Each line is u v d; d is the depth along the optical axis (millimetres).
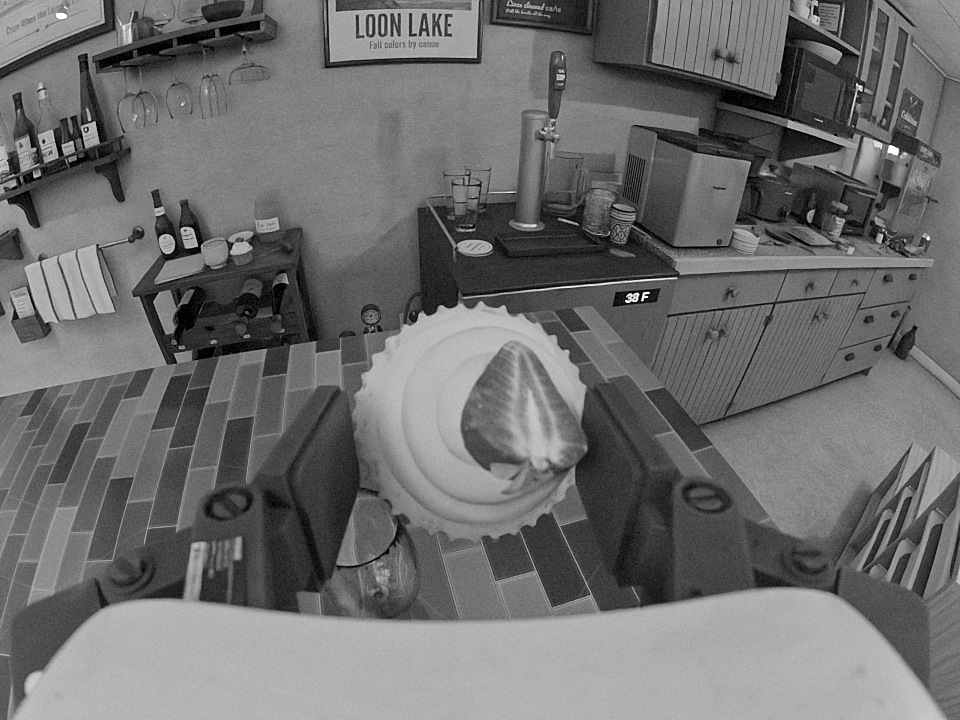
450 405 96
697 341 1402
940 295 2194
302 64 1052
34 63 675
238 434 552
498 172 1460
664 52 1019
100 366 1367
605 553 88
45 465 452
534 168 1177
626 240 1222
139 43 696
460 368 100
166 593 51
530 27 1165
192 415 572
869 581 52
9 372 1190
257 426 567
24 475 428
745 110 1347
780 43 1052
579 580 417
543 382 100
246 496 69
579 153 1494
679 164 1070
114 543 387
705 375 1539
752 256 1222
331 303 1573
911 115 1756
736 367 1581
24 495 402
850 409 2004
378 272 1559
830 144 1425
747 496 499
